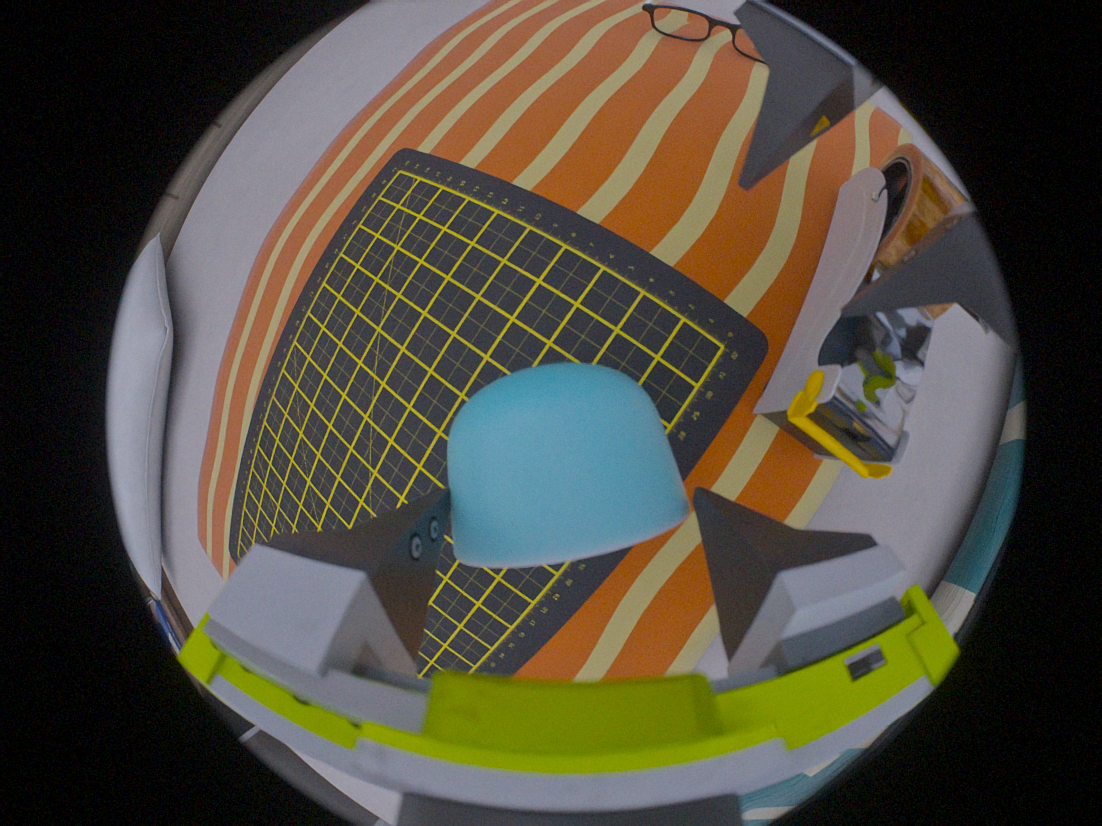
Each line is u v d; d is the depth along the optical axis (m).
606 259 0.196
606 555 0.199
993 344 0.141
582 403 0.111
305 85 0.263
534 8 0.202
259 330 0.248
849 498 0.179
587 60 0.196
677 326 0.191
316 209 0.237
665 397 0.193
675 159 0.190
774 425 0.185
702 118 0.185
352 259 0.225
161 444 0.285
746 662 0.069
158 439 0.269
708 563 0.106
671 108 0.188
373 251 0.221
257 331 0.248
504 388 0.118
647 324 0.193
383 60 0.234
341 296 0.226
